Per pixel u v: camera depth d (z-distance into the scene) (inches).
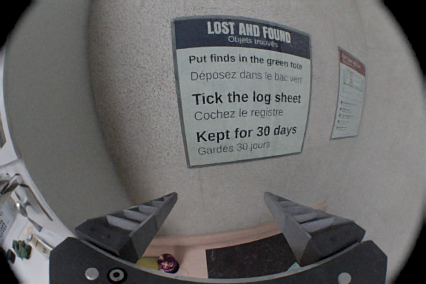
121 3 5.13
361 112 11.03
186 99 9.50
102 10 4.95
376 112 8.70
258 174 13.40
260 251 15.68
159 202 4.02
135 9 5.76
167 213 3.97
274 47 8.01
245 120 10.61
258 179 13.72
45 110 3.69
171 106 9.73
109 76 7.96
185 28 7.11
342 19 5.34
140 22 6.43
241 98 9.80
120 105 9.16
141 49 7.49
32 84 2.29
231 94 9.61
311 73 8.96
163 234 17.22
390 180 6.31
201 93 9.41
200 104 9.77
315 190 16.53
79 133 6.90
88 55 6.60
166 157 11.58
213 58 8.32
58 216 3.94
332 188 17.50
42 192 3.23
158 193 13.36
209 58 8.30
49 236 7.00
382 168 8.19
